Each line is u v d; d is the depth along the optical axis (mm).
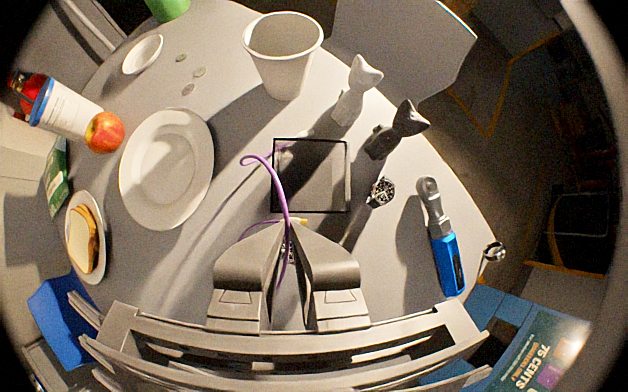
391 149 230
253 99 257
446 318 59
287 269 258
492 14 974
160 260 233
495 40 1256
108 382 159
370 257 273
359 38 479
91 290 200
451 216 294
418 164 287
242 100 255
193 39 243
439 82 433
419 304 283
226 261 67
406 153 285
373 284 273
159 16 204
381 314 274
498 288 1183
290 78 199
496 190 1184
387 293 275
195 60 245
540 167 1349
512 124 1270
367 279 272
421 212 285
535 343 404
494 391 404
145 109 232
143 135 217
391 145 223
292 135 263
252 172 256
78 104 136
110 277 214
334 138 271
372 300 272
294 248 122
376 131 252
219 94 251
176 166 236
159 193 232
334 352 51
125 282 220
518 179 1246
